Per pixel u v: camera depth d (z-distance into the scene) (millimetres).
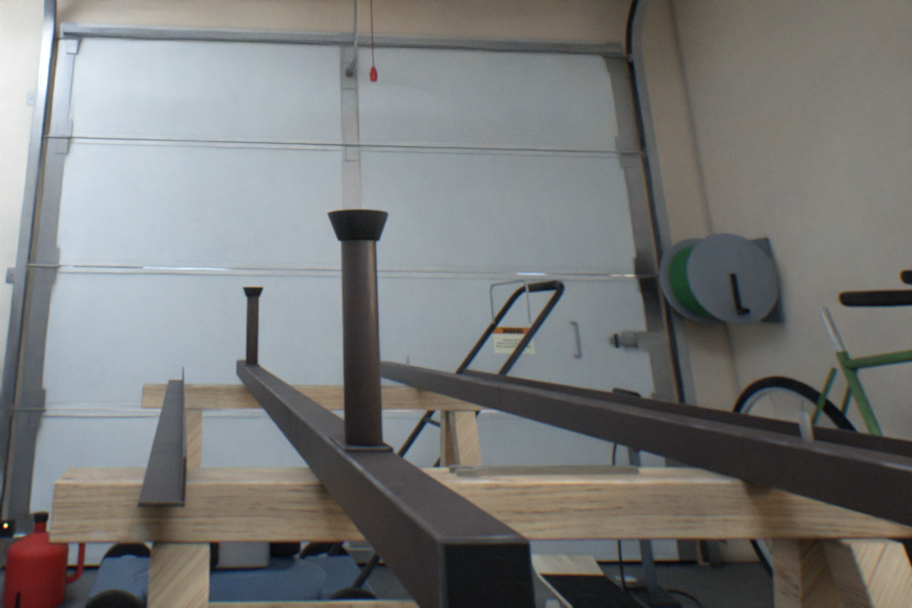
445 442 1747
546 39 3765
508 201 3442
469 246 3365
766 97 3190
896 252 2566
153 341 3147
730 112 3406
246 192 3372
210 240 3294
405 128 3519
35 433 3004
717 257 3067
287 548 2388
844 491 580
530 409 1128
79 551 2616
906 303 2096
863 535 681
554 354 3242
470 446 1662
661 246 3433
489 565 332
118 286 3207
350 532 653
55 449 2994
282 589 2169
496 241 3380
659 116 3674
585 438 3143
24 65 3534
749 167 3274
